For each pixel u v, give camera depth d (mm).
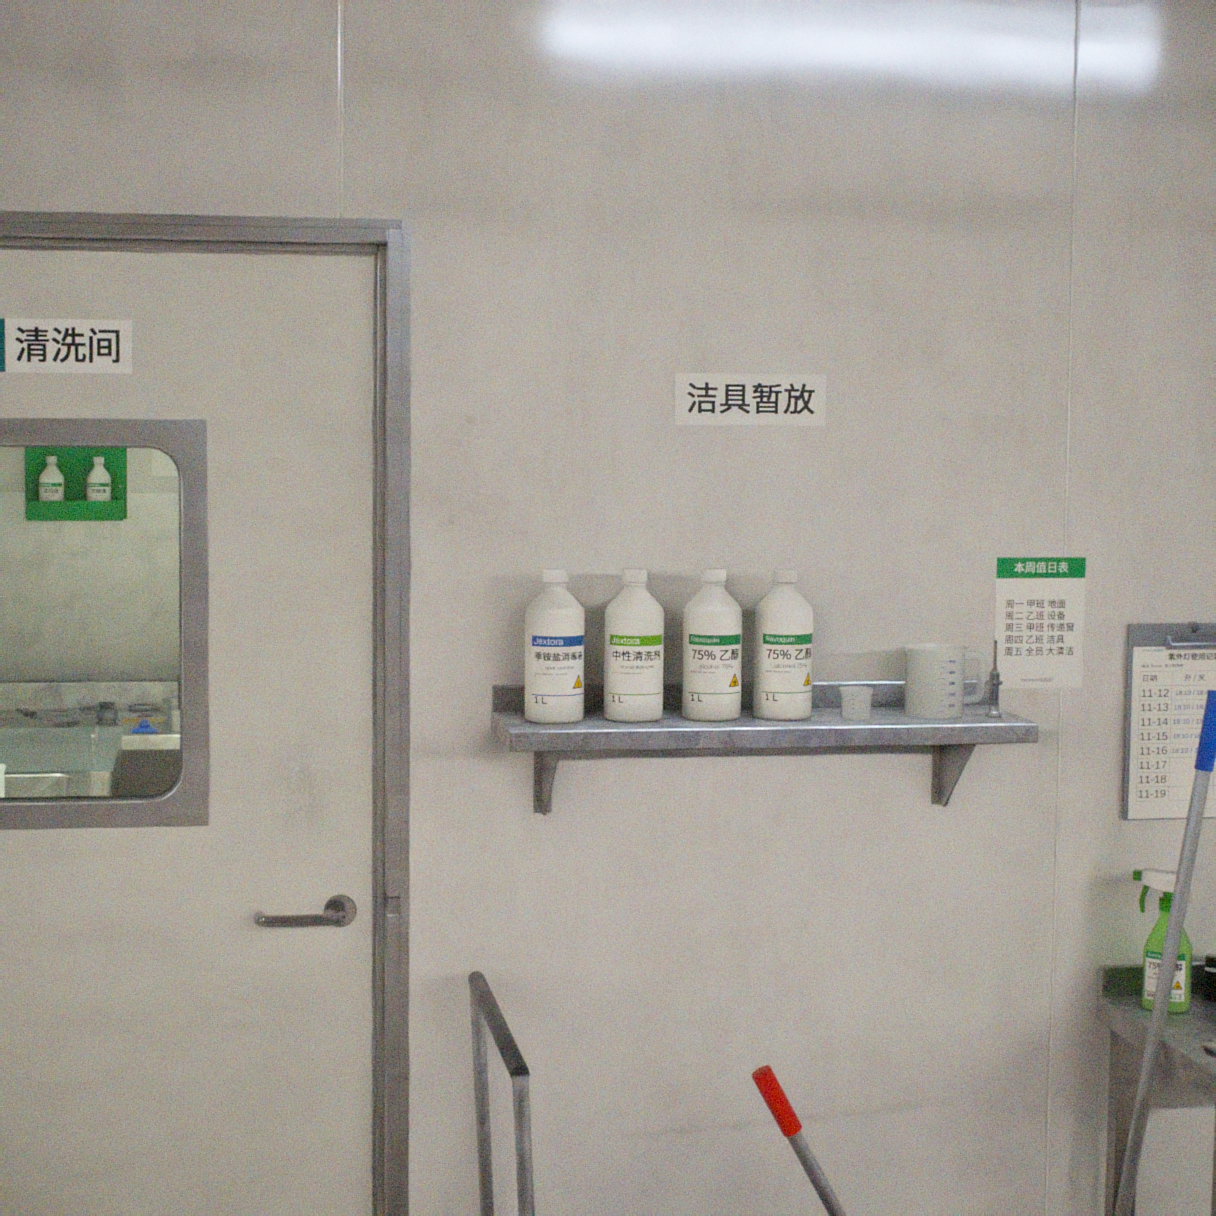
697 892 3624
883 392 3606
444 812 3543
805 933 3661
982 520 3651
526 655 3418
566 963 3597
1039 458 3658
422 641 3514
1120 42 3623
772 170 3545
